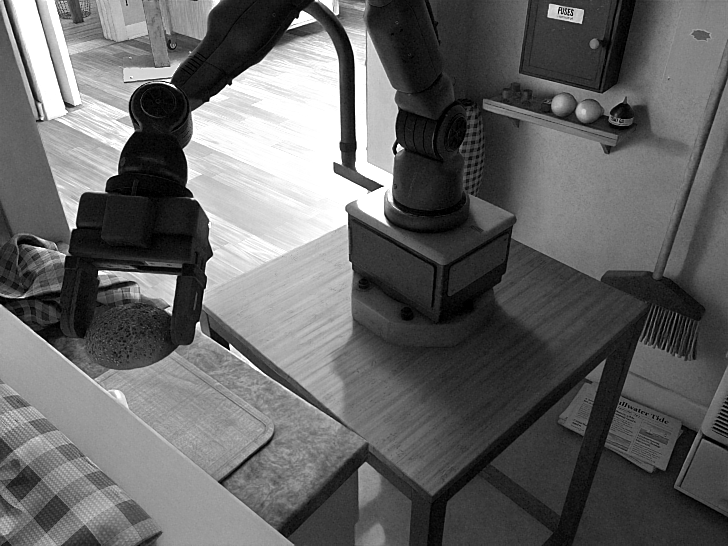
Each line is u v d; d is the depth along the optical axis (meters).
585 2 1.461
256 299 1.117
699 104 1.491
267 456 0.701
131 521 0.249
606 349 1.049
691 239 1.648
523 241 1.986
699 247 1.644
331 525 0.743
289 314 1.085
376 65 1.678
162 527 0.255
